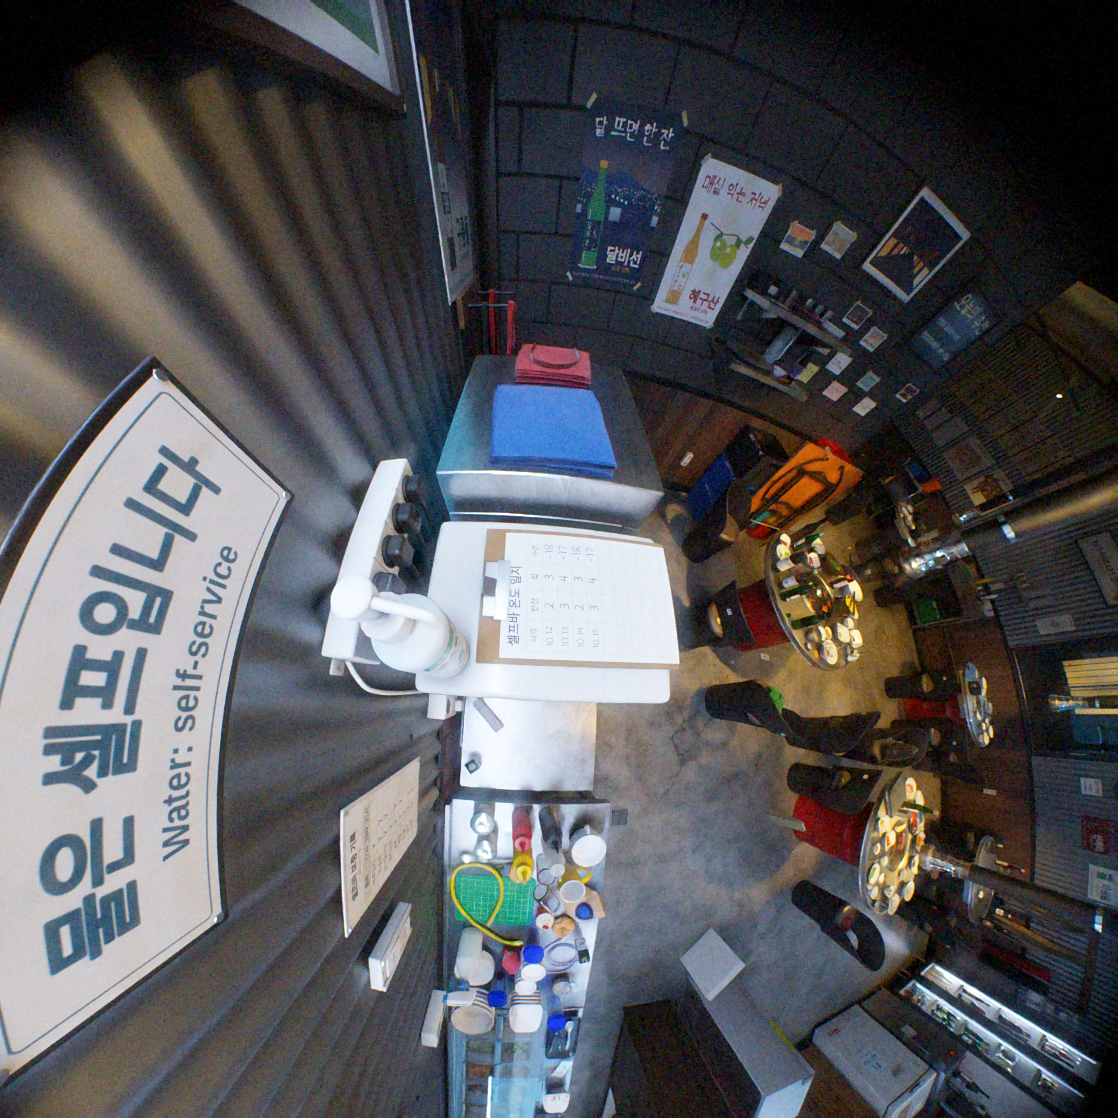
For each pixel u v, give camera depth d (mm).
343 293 123
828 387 787
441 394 422
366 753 284
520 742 813
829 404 872
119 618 53
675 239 462
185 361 54
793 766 1484
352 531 238
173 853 64
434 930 525
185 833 72
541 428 296
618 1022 1039
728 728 1589
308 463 154
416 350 265
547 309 849
